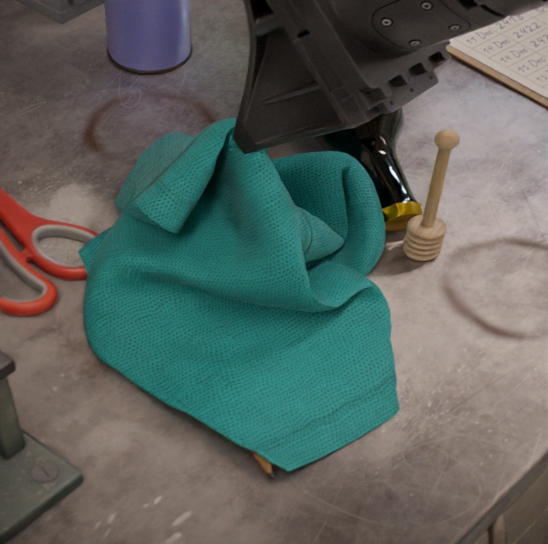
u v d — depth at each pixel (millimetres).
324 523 581
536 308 682
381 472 602
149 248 650
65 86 813
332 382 633
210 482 596
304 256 649
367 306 665
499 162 769
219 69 830
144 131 782
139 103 802
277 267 609
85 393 632
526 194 749
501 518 675
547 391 641
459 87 823
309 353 648
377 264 703
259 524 580
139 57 813
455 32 511
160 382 628
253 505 587
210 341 646
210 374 631
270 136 589
